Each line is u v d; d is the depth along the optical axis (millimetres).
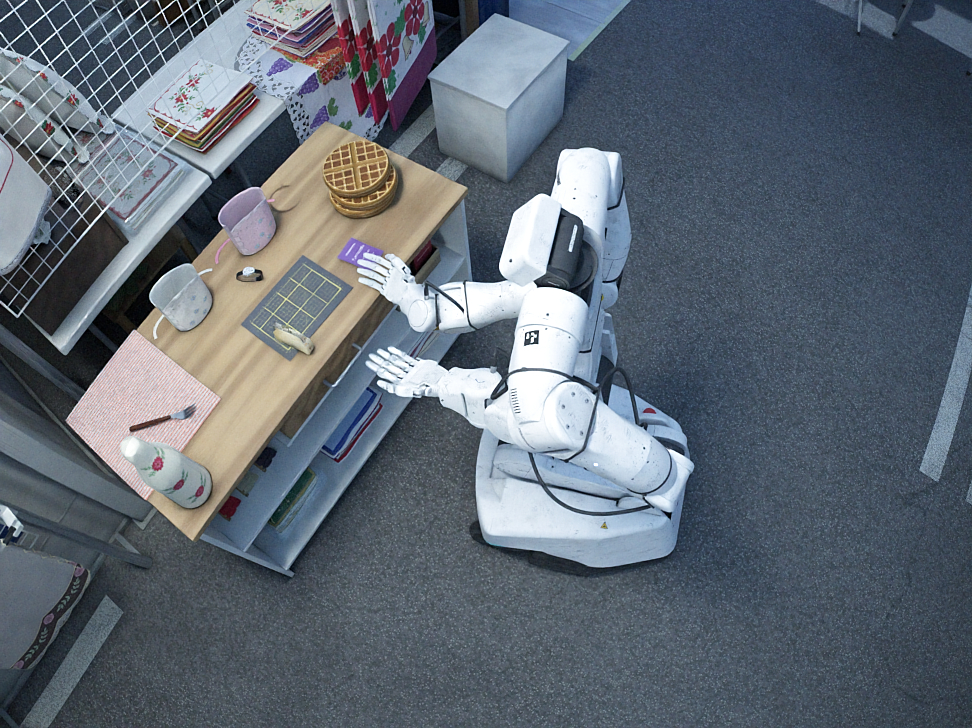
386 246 1730
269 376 1594
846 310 2503
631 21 3187
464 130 2611
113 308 2277
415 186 1804
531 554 2027
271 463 1839
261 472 1829
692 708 1953
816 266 2584
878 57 3129
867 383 2378
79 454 2179
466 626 2087
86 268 1703
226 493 1482
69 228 1584
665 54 3082
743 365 2420
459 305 1432
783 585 2099
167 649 2047
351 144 1736
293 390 1578
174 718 1948
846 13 3283
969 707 1864
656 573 2138
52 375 1688
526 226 990
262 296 1682
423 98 2977
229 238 1757
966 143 2887
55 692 1960
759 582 2108
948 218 2688
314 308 1661
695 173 2774
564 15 3204
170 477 1301
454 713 1974
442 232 2039
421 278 2025
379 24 1680
